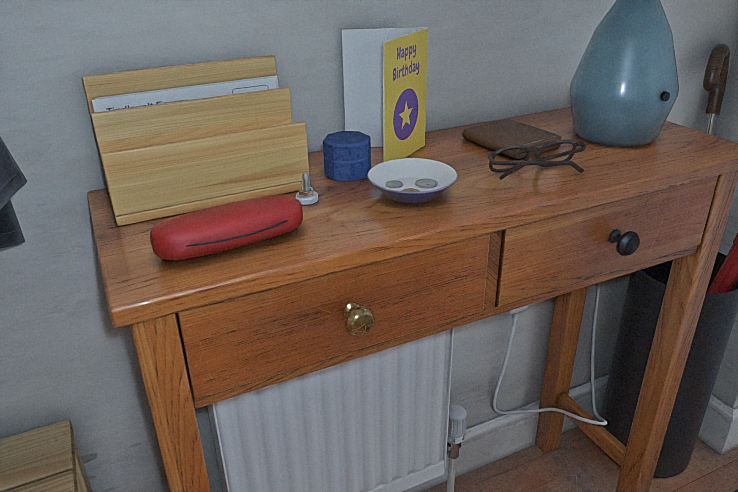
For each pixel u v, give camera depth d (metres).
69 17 0.699
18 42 0.689
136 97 0.733
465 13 0.909
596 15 1.012
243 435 0.952
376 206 0.725
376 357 1.006
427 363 1.059
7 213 0.671
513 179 0.788
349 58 0.847
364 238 0.656
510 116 1.026
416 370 1.058
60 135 0.747
